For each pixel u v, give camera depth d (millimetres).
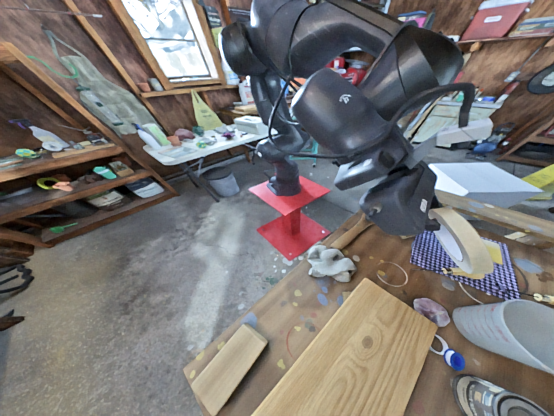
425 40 166
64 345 883
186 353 841
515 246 447
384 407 216
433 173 270
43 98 1145
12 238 1198
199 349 852
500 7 1599
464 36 1844
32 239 1289
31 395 748
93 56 1217
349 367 245
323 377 238
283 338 312
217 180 1601
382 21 192
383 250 451
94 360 833
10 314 994
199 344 867
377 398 222
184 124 1888
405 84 190
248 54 349
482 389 229
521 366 274
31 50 1054
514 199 1171
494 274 389
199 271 1182
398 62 183
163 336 899
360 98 181
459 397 244
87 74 1228
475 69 2152
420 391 257
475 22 1740
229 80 1816
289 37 259
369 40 208
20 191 1304
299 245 1311
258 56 365
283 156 614
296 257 1242
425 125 2525
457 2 1858
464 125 150
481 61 2081
